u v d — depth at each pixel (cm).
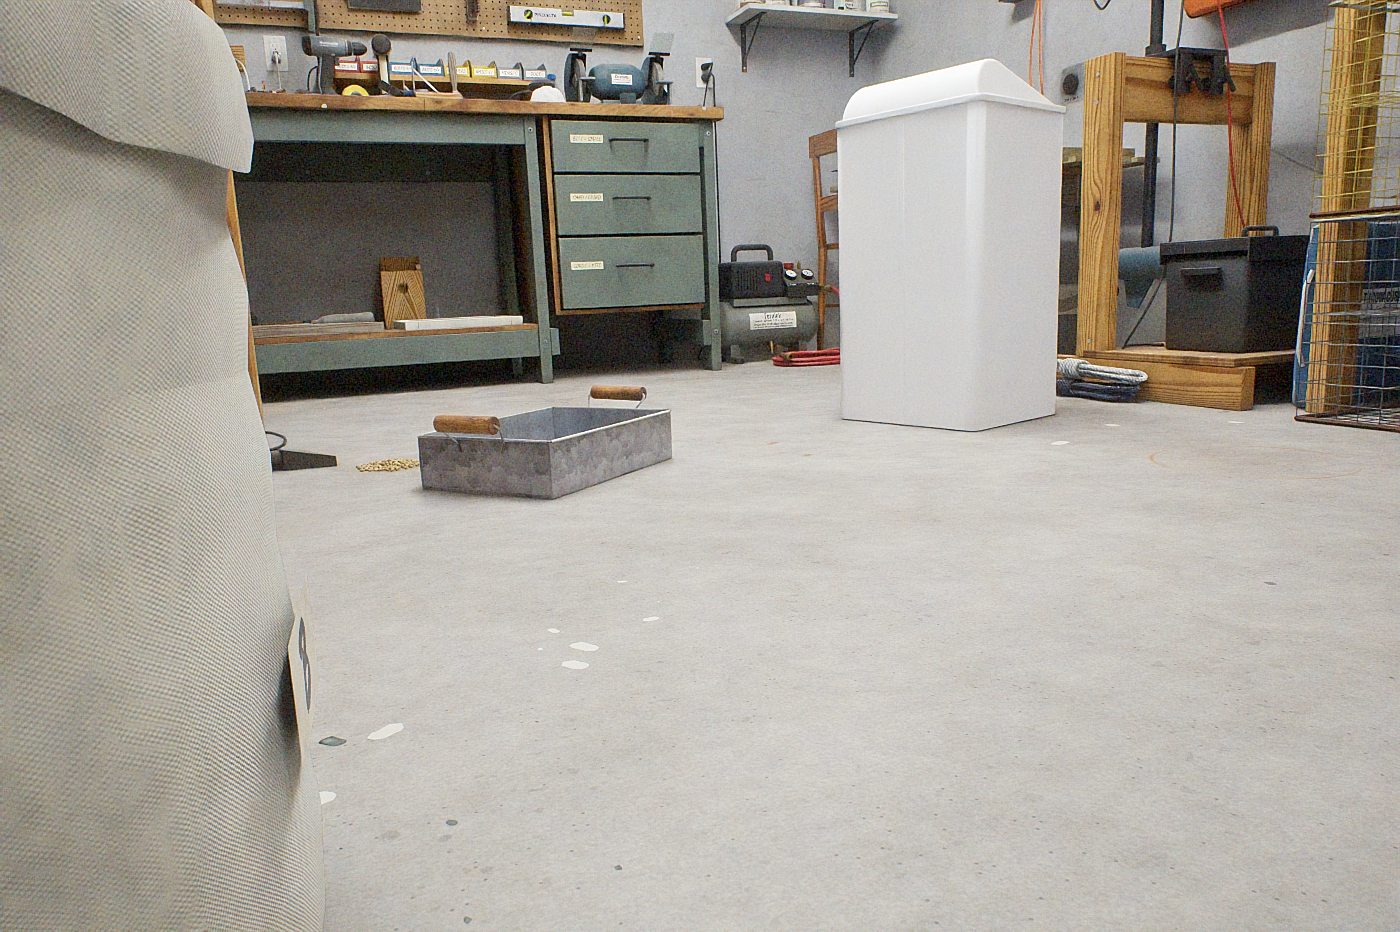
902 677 73.2
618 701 71.1
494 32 358.4
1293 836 50.8
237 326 35.7
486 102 303.1
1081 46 312.4
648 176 327.1
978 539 110.7
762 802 56.4
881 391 202.2
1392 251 196.8
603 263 326.0
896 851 51.0
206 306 32.5
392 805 57.8
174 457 30.5
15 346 25.6
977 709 67.3
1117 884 47.5
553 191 319.0
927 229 187.6
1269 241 204.3
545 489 142.3
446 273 368.0
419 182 359.3
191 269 31.8
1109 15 300.7
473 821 55.6
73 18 26.8
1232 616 83.0
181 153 30.3
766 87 404.5
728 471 157.9
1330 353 189.2
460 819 55.9
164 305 30.3
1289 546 102.9
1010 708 67.2
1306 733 61.9
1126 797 55.2
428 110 297.2
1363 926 43.7
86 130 28.0
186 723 30.3
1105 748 61.0
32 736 26.3
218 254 34.3
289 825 36.7
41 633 26.4
